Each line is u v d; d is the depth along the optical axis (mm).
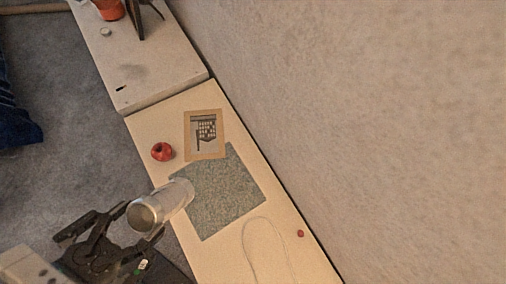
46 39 1798
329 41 247
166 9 960
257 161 790
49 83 1663
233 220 716
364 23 198
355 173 331
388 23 179
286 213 734
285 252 693
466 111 161
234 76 655
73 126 1558
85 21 912
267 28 352
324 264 688
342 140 319
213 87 885
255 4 349
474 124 160
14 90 1627
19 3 1893
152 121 820
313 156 435
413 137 211
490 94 144
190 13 755
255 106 615
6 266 211
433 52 161
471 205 193
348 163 335
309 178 515
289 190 739
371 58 210
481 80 144
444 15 145
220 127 824
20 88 1635
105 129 1563
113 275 287
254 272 670
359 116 263
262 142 746
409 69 183
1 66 1492
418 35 164
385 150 253
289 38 312
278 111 482
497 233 184
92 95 1649
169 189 408
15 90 1627
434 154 200
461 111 164
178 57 877
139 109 839
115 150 1516
